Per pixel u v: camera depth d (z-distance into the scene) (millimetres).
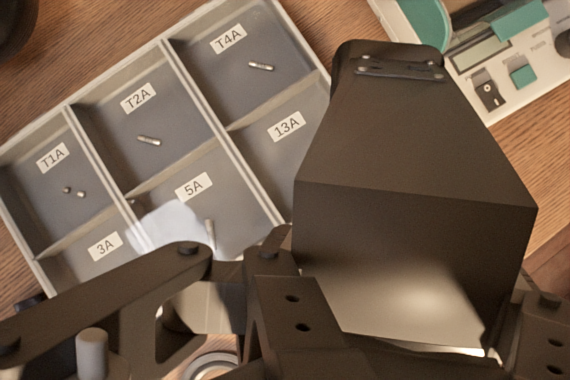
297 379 51
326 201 104
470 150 125
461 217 98
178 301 99
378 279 109
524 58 301
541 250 1256
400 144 127
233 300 101
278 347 61
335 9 369
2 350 57
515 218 96
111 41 369
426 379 66
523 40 302
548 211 363
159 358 91
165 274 89
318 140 128
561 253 1256
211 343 360
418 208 100
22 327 64
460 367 70
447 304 109
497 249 100
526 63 301
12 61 369
